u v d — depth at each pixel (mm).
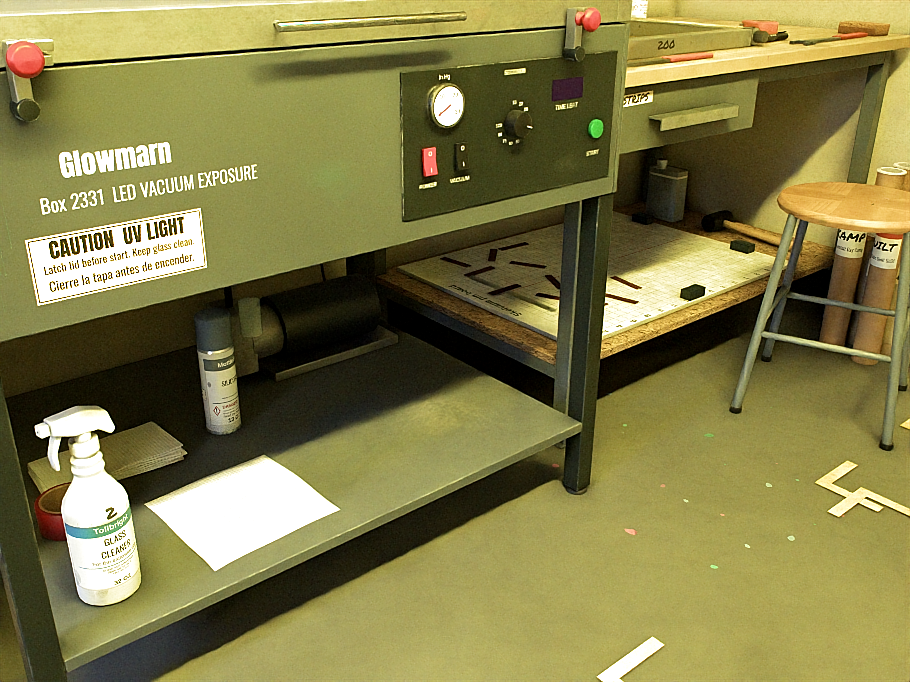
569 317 1850
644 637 1434
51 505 1423
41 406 1772
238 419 1688
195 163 1044
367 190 1216
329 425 1710
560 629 1449
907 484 1844
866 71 2504
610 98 1471
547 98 1377
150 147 1003
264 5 1038
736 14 2761
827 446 1981
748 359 2069
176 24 979
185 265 1076
